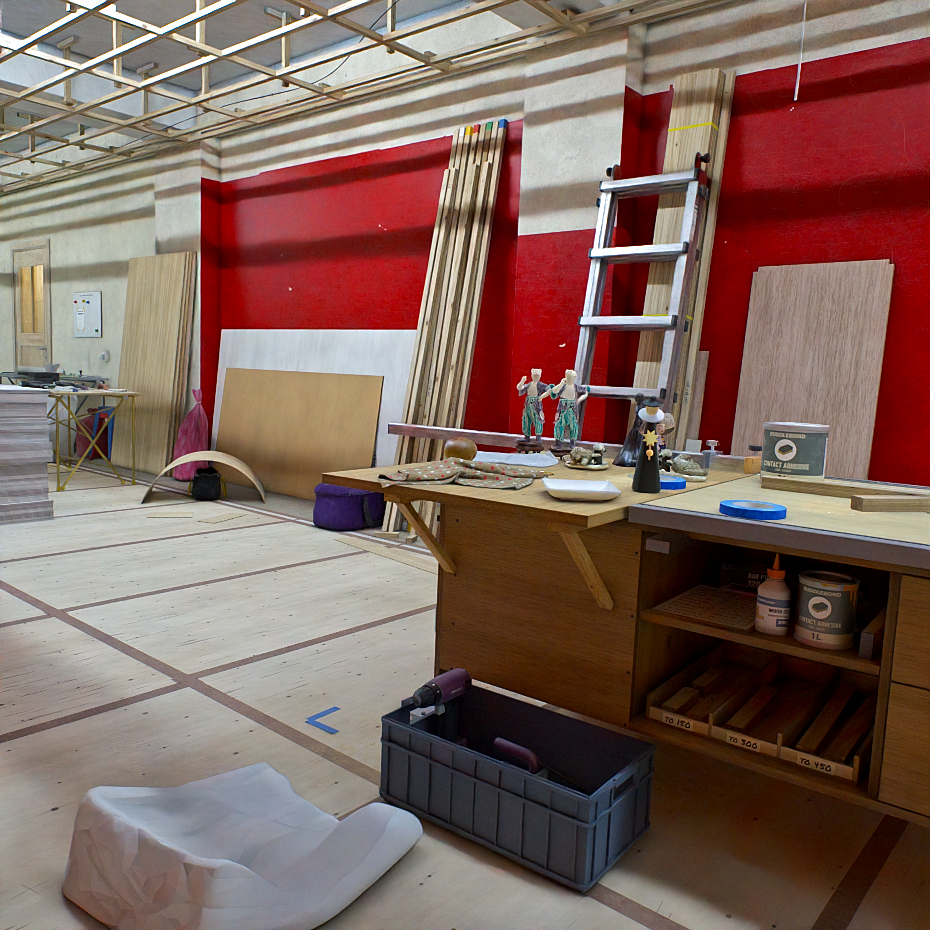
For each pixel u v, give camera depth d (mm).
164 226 6819
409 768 1784
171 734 2125
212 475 5582
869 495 1725
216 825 1596
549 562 1898
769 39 3712
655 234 3917
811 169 3630
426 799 1760
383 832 1588
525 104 4385
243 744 2086
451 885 1553
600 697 1841
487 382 4908
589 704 1860
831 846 1736
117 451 7134
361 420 5509
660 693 1851
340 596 3442
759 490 1954
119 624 2971
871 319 3460
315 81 5473
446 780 1721
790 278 3693
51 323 8749
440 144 5029
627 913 1492
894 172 3417
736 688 2000
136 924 1366
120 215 7642
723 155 3809
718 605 1845
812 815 1857
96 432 7386
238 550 4191
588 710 1863
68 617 3024
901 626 1458
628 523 1769
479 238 4694
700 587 1996
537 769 1860
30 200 8893
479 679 2048
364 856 1529
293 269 6034
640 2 3685
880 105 3435
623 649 1798
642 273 4198
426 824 1756
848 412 3490
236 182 6425
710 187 3843
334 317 5771
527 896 1530
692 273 3718
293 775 1941
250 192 6315
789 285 3693
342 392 5655
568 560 1867
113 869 1399
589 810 1514
